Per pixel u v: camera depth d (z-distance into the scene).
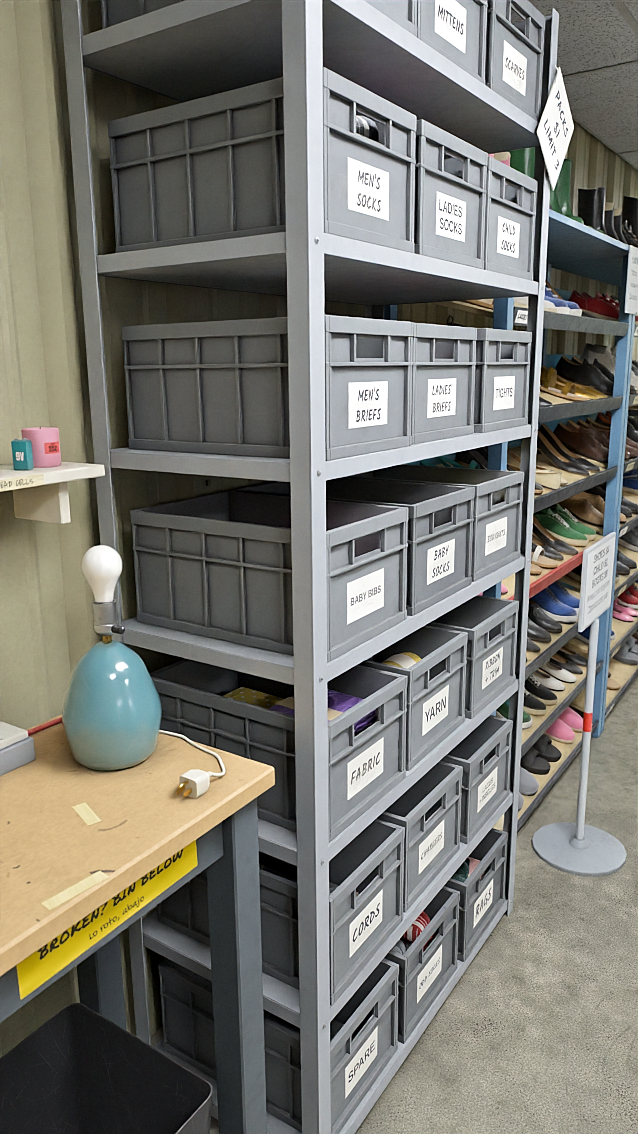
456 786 1.858
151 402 1.410
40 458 1.265
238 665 1.339
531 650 2.600
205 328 1.300
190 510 1.590
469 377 1.647
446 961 1.931
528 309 1.910
